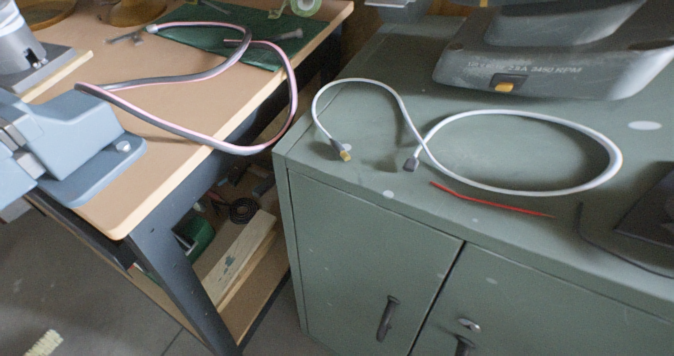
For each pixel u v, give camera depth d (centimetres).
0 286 138.3
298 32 59.9
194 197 52.8
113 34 77.1
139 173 45.1
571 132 43.2
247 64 59.2
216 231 113.4
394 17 49.8
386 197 41.2
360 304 65.7
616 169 39.1
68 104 45.6
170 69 62.5
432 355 61.4
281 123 115.9
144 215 42.2
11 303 132.4
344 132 49.5
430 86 53.0
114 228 39.6
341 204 47.8
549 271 35.2
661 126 42.4
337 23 66.0
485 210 37.9
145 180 44.0
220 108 51.9
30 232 154.3
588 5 43.4
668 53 41.6
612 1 42.9
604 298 34.6
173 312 97.7
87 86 47.2
